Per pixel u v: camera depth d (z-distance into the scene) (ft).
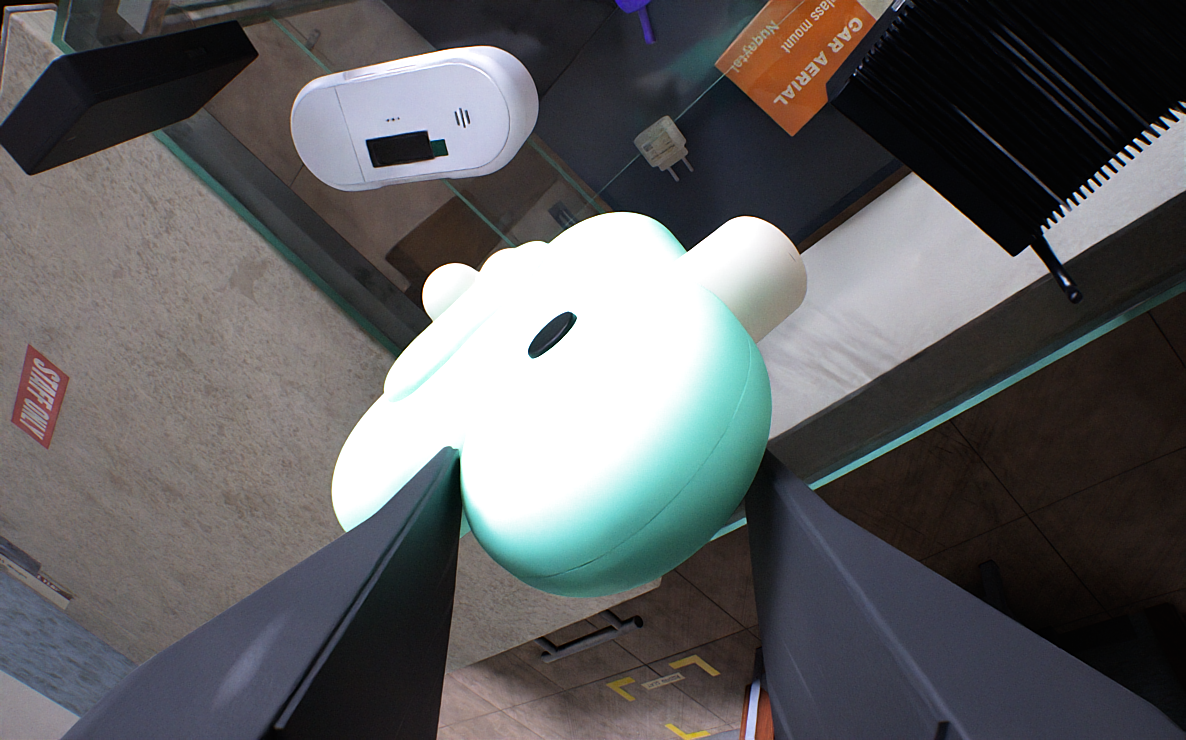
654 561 0.321
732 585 6.348
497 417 0.356
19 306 1.833
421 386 0.551
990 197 0.869
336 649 0.222
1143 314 3.943
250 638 0.220
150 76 0.962
